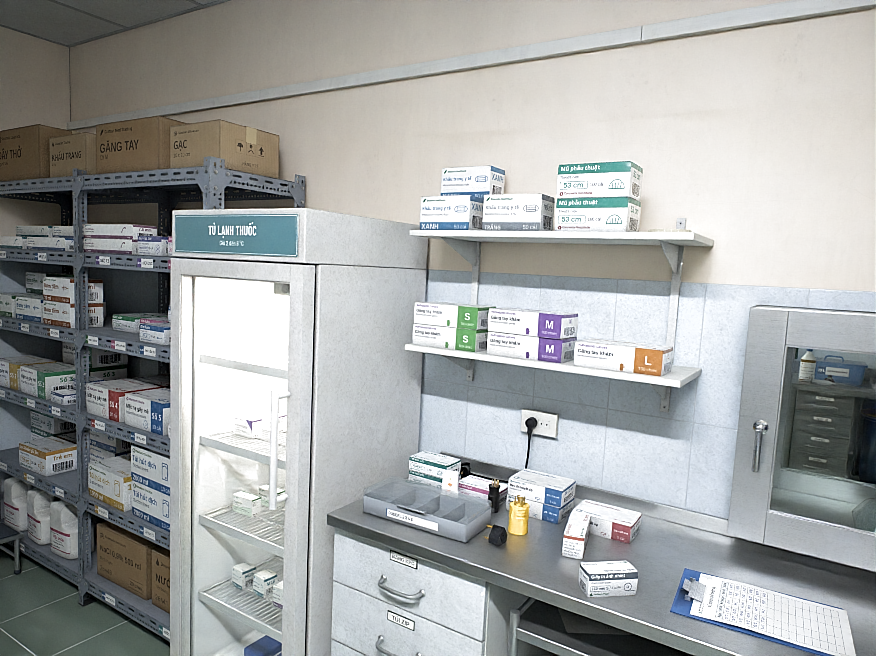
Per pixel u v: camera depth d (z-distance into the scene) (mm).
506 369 2075
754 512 1553
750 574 1496
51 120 3386
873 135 1495
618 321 1859
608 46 1810
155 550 2557
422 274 2154
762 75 1614
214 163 2231
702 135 1701
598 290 1886
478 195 1925
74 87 3425
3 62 3171
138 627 2652
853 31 1503
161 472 2415
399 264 2036
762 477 1538
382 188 2311
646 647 1447
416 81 2199
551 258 1964
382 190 2311
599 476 1922
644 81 1776
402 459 2162
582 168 1624
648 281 1804
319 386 1772
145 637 2585
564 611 1583
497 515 1782
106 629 2626
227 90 2743
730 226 1678
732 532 1584
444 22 2121
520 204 1729
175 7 2806
